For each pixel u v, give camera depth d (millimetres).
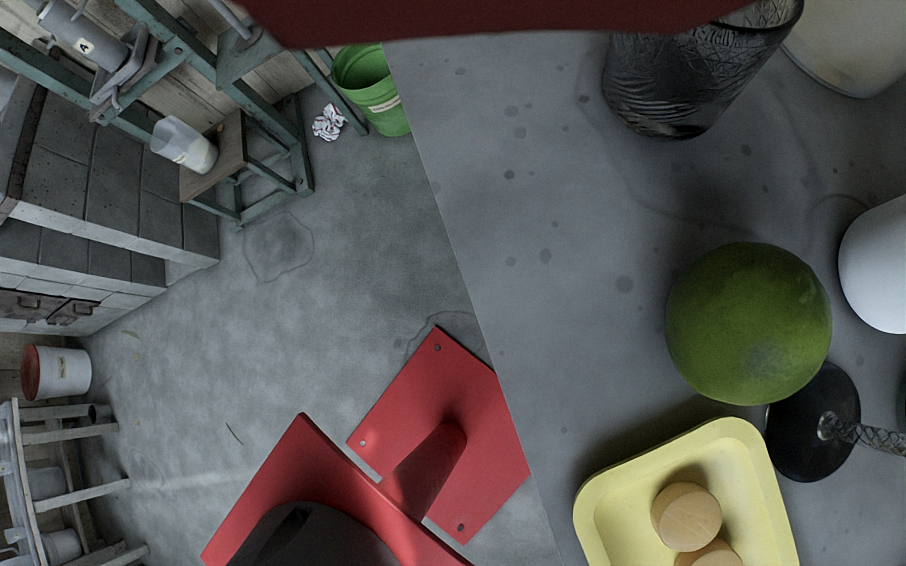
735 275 109
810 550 123
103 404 1355
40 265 839
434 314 1124
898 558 102
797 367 94
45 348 1260
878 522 113
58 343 1509
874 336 138
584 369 174
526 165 202
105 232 874
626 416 165
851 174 157
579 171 195
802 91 173
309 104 1425
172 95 1161
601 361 173
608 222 186
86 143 831
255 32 851
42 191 662
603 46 208
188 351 1312
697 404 158
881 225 116
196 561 1118
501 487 963
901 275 102
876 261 116
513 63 219
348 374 1143
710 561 124
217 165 1021
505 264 194
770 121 175
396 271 1180
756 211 169
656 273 176
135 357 1383
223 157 1022
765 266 105
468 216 203
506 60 220
